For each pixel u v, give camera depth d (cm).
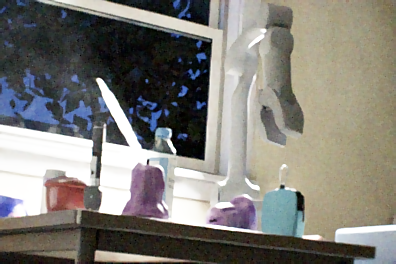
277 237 209.9
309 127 377.7
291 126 227.8
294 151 372.5
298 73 377.7
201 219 347.1
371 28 401.1
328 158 381.2
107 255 278.4
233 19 367.5
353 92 391.9
